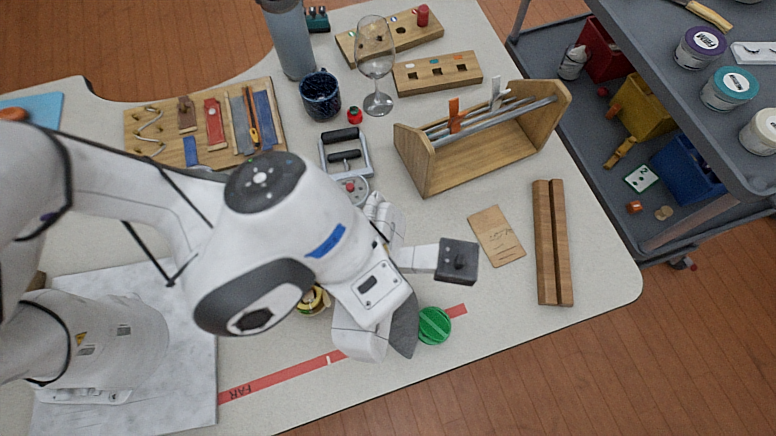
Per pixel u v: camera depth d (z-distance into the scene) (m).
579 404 1.359
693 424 1.329
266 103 0.940
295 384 0.714
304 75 0.968
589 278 0.779
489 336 0.740
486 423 1.342
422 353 0.730
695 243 1.386
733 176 0.732
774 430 1.318
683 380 1.383
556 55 1.329
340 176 0.853
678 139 1.046
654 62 0.851
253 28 2.087
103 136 0.934
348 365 0.725
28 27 2.122
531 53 1.334
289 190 0.329
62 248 0.825
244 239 0.337
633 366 1.404
